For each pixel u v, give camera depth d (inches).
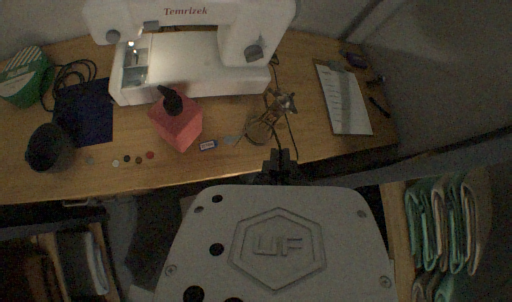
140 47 14.50
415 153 23.89
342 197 3.46
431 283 11.26
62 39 15.10
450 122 17.62
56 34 13.95
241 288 2.06
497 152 5.40
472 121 14.47
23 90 10.46
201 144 17.21
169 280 2.23
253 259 2.49
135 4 7.87
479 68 12.06
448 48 15.33
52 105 13.56
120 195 28.33
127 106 16.13
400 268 12.99
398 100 25.59
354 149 22.51
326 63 25.18
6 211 17.99
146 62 14.29
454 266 9.33
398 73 24.39
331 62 24.92
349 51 28.44
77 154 13.62
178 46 15.57
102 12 7.26
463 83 14.70
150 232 38.58
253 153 18.52
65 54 15.01
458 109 16.16
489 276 10.33
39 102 13.04
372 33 26.92
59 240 25.89
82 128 14.24
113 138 15.06
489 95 11.63
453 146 17.27
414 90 22.34
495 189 11.74
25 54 10.80
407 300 12.42
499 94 10.34
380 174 14.72
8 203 9.73
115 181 14.27
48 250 16.13
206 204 3.67
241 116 19.18
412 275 13.28
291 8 10.82
